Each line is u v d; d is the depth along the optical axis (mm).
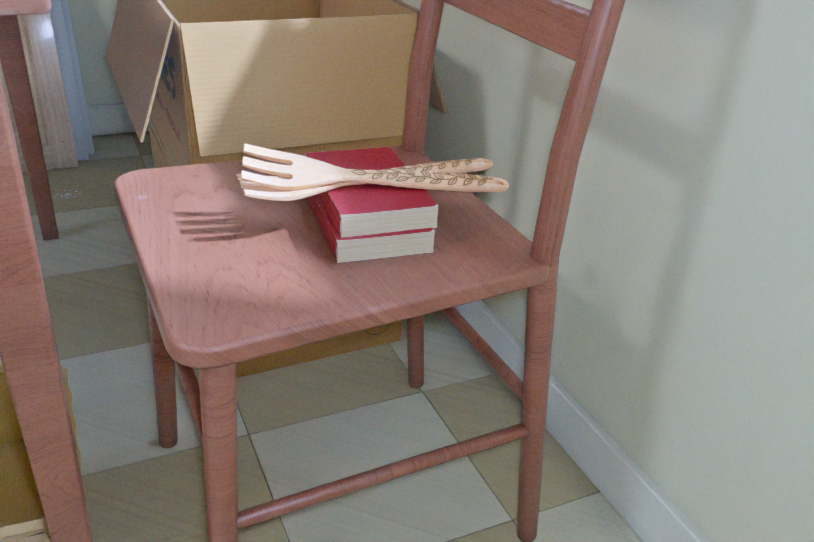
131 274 1642
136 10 1253
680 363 978
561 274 1188
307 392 1337
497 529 1100
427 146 1553
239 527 832
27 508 1087
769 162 805
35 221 1826
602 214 1071
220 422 749
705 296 919
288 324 721
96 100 2258
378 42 1151
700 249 913
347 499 1134
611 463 1128
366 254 830
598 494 1168
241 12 1510
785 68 770
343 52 1132
